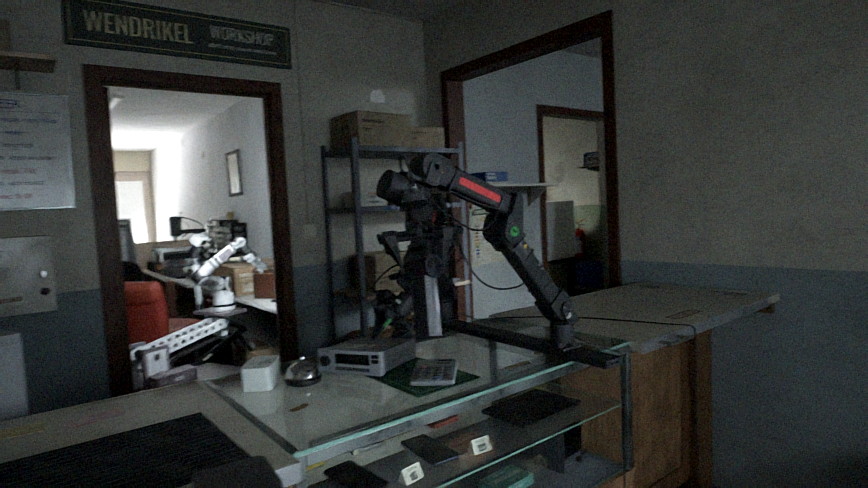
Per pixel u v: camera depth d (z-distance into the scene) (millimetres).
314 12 3225
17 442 993
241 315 4899
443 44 3561
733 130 2176
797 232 2023
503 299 4244
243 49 2955
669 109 2383
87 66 2510
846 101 1867
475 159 4038
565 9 2776
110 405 1180
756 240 2141
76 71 2495
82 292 2528
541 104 4460
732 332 2242
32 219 2404
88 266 2541
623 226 2613
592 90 4898
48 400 2450
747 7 2095
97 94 2538
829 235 1941
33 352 2413
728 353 2262
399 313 1463
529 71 4382
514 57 3090
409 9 3498
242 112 5875
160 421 1072
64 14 2447
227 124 6307
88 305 2543
